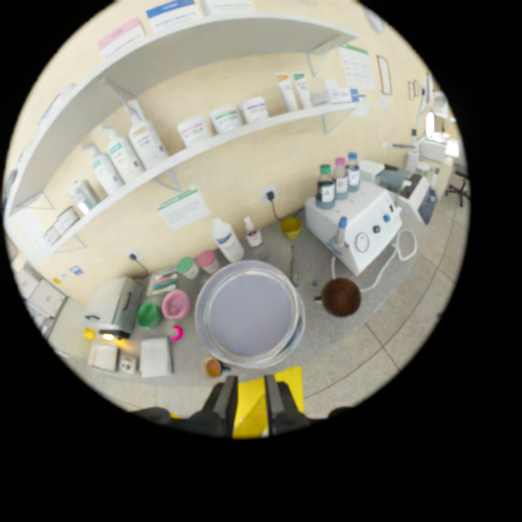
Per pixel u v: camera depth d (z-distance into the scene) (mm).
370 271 287
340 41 214
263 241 608
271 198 598
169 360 243
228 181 547
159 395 367
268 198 597
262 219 684
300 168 603
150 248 598
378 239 292
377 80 428
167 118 380
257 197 616
